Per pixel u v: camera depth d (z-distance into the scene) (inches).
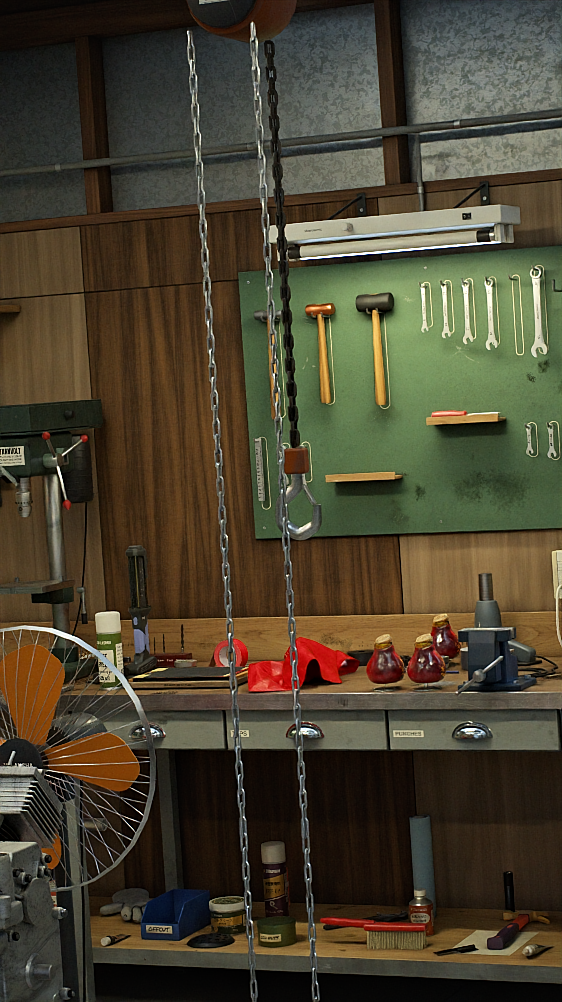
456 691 225.91
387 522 256.48
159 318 266.17
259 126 136.50
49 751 177.71
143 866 272.11
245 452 263.19
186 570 267.15
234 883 267.66
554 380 247.90
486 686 227.50
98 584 271.69
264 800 265.42
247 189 264.39
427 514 254.59
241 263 261.66
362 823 260.90
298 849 264.20
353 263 255.83
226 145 260.42
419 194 252.01
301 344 258.92
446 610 255.16
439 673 230.05
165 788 267.44
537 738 226.00
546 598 250.61
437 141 255.19
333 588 260.20
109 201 270.37
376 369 254.11
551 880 252.71
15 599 276.17
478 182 250.17
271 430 261.09
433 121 255.20
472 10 252.57
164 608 268.61
